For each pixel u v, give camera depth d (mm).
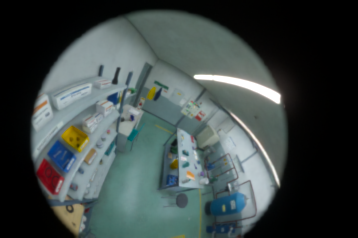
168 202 1547
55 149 253
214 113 3209
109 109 750
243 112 1056
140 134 2589
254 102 449
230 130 2795
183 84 2616
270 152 512
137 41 597
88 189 689
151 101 3314
